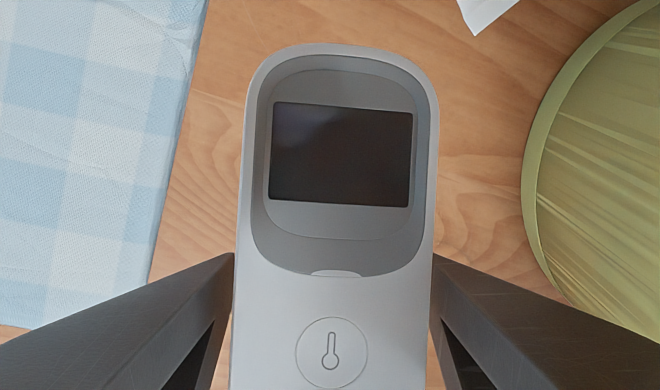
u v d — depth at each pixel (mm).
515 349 90
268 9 280
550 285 336
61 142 283
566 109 280
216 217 305
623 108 241
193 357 122
